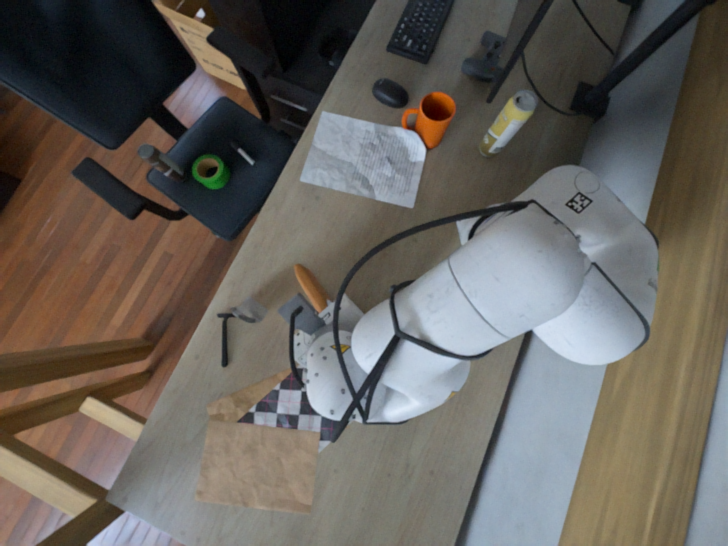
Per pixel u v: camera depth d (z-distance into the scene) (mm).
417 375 212
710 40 419
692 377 274
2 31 545
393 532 507
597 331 211
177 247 1369
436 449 533
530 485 442
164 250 1367
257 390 551
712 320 285
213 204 914
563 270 147
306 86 965
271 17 790
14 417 764
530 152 651
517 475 476
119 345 1125
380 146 653
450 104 576
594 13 727
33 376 820
